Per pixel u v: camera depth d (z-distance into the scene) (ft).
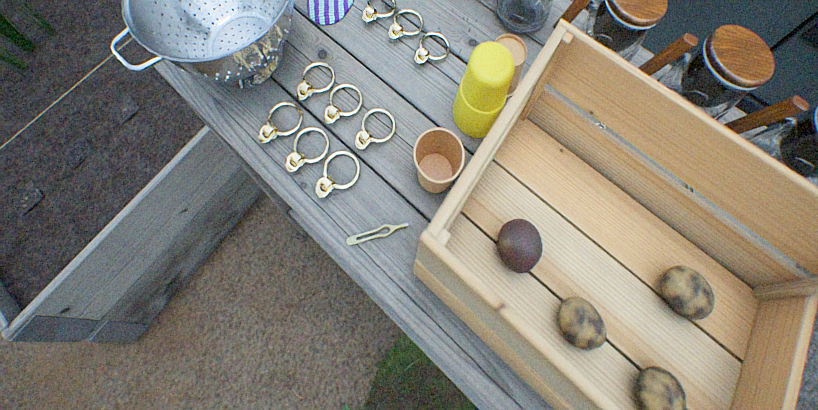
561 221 1.551
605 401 0.869
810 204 1.108
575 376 0.887
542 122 1.695
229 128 1.711
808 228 1.161
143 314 3.566
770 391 1.213
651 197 1.536
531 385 1.315
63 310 2.733
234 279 3.942
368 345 3.740
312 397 3.560
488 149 1.105
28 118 3.243
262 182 2.768
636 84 1.242
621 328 1.402
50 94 3.331
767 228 1.260
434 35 1.923
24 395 3.505
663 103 1.220
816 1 2.935
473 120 1.617
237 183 3.778
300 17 1.963
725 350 1.405
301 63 1.854
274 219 4.194
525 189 1.600
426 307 1.445
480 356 1.386
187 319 3.786
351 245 1.526
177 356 3.659
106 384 3.556
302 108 1.761
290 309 3.847
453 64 1.873
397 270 1.494
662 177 1.430
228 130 1.707
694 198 1.401
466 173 1.074
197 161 3.126
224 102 1.761
